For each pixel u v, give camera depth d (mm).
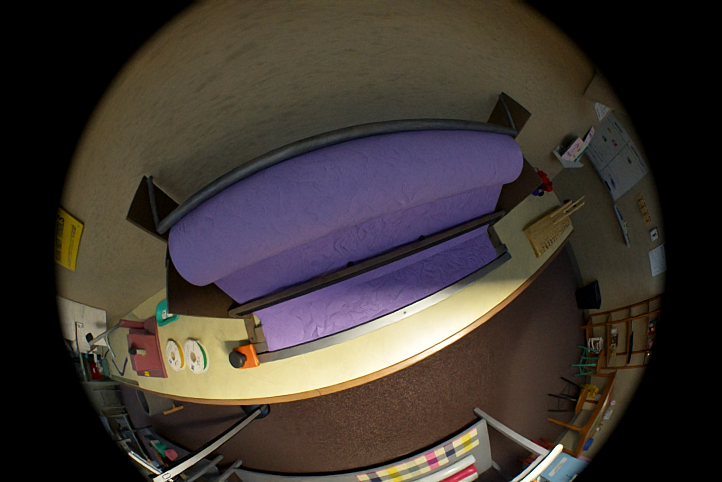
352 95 154
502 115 176
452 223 271
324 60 100
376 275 301
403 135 149
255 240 143
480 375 975
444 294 296
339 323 282
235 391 242
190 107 74
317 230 163
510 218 365
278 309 281
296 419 895
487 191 241
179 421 654
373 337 288
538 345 989
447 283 301
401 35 79
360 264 246
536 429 610
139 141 52
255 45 55
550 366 884
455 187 178
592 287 797
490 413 838
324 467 725
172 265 135
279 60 83
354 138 140
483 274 306
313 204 142
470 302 302
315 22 53
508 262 327
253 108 122
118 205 73
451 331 287
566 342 933
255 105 120
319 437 846
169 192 140
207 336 277
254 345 267
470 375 984
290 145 126
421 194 170
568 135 239
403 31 73
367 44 90
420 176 154
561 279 1178
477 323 288
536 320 1071
